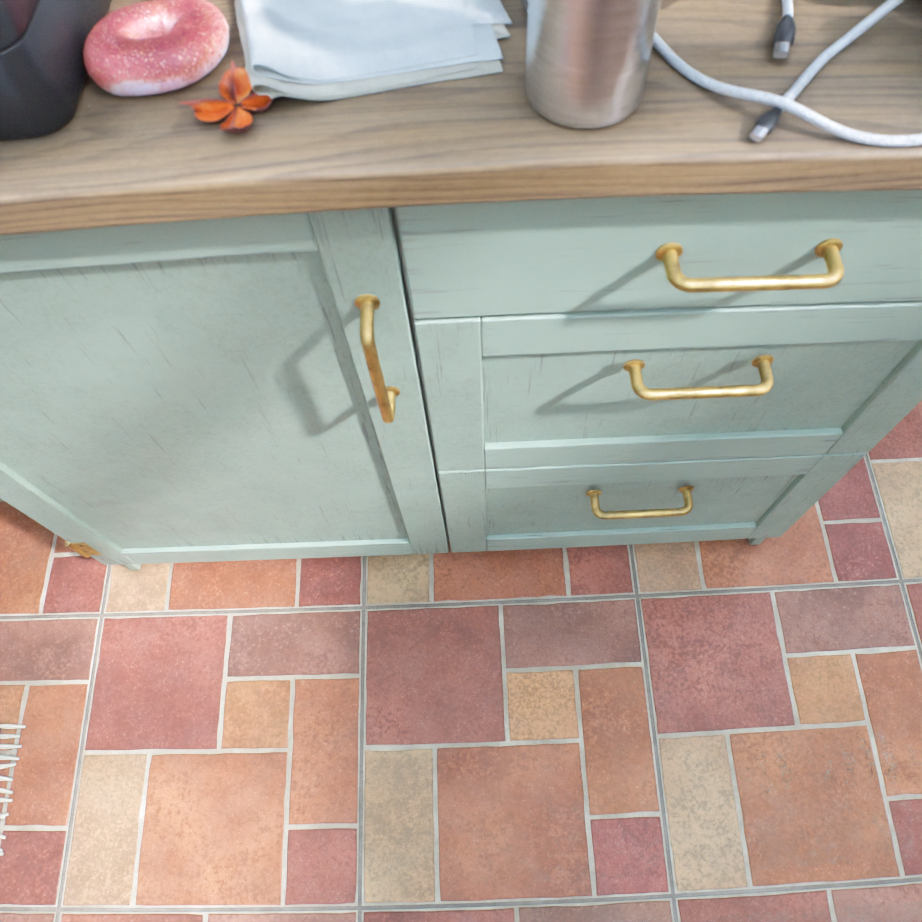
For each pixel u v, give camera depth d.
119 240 0.507
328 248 0.526
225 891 1.053
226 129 0.441
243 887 1.055
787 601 1.211
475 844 1.072
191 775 1.124
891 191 0.488
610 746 1.125
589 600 1.225
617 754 1.119
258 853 1.075
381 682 1.178
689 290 0.524
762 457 0.884
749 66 0.466
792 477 0.959
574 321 0.618
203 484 0.915
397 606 1.232
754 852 1.053
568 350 0.657
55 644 1.218
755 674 1.163
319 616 1.227
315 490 0.944
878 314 0.618
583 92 0.417
